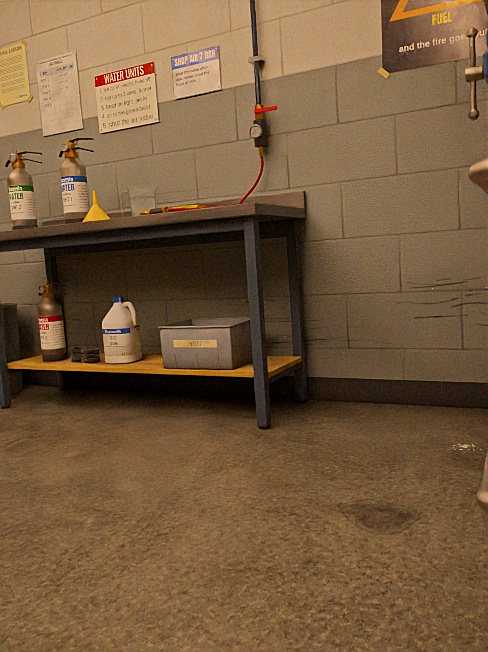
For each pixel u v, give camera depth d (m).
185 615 1.036
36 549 1.319
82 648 0.965
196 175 2.603
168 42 2.573
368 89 2.222
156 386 2.847
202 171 2.583
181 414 2.400
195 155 2.590
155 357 2.639
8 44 2.983
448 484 1.524
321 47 2.279
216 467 1.762
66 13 2.796
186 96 2.562
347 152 2.289
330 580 1.116
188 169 2.613
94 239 2.349
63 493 1.638
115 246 2.775
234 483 1.628
